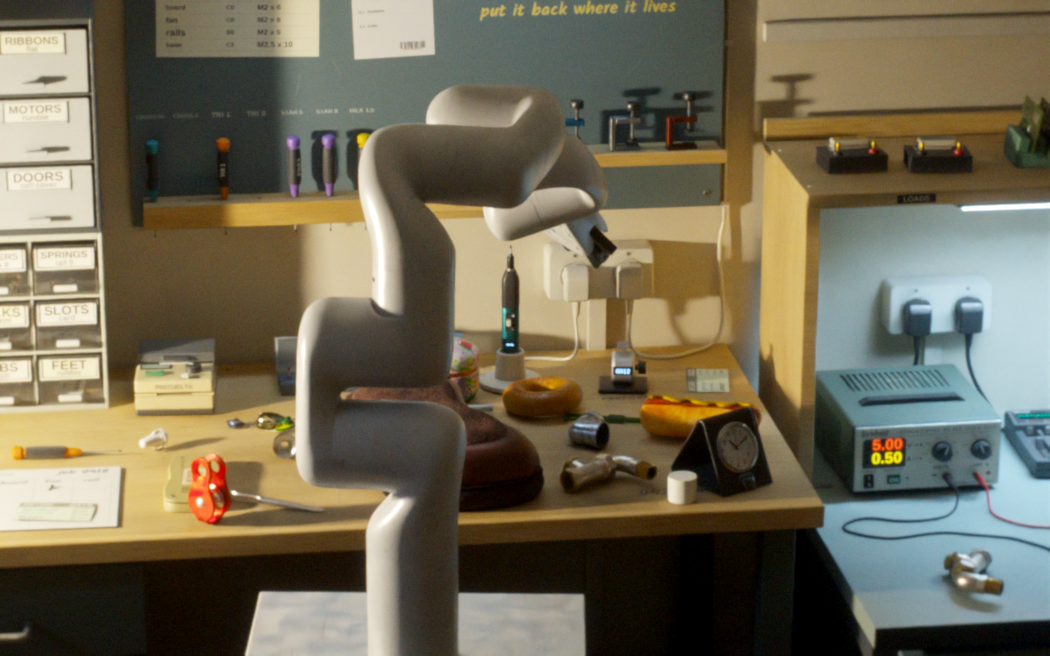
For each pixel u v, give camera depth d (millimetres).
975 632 3592
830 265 4182
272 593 3425
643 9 4019
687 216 4134
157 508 3619
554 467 3746
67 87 3805
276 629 3333
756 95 4094
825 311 4202
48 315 3891
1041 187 3874
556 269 4089
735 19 4058
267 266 4080
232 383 4034
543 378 3958
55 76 3799
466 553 4244
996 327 4241
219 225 3988
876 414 3973
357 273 4099
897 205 3857
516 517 3592
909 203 3858
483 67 4016
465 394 3939
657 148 4047
